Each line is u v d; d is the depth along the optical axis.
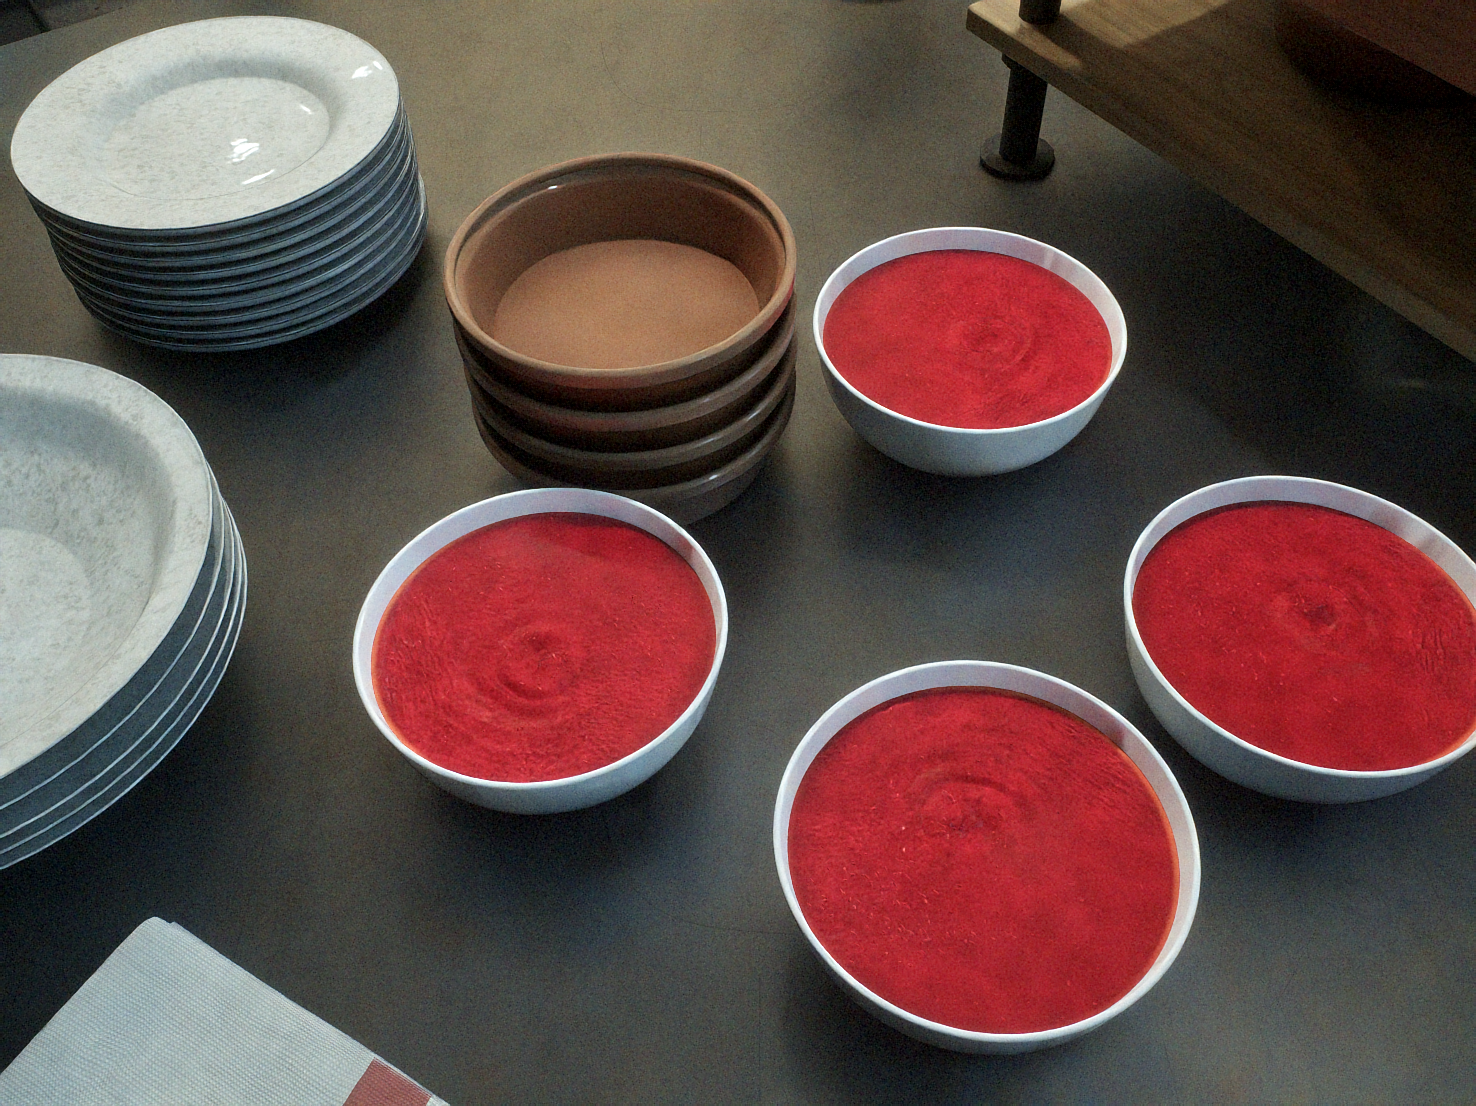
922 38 0.892
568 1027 0.482
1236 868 0.515
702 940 0.501
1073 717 0.494
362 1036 0.481
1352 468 0.643
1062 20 0.731
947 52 0.881
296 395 0.690
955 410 0.595
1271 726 0.490
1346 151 0.650
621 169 0.629
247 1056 0.469
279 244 0.652
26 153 0.672
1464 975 0.486
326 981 0.494
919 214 0.773
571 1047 0.477
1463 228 0.611
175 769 0.552
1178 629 0.518
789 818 0.470
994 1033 0.422
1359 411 0.666
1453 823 0.525
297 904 0.514
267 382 0.697
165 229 0.630
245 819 0.537
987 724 0.493
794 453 0.657
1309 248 0.621
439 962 0.498
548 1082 0.470
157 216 0.639
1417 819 0.526
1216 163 0.647
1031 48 0.716
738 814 0.534
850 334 0.628
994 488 0.640
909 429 0.582
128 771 0.487
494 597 0.535
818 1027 0.480
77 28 0.923
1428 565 0.535
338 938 0.505
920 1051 0.474
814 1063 0.472
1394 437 0.655
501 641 0.522
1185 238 0.755
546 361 0.590
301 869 0.523
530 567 0.544
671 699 0.503
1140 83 0.691
